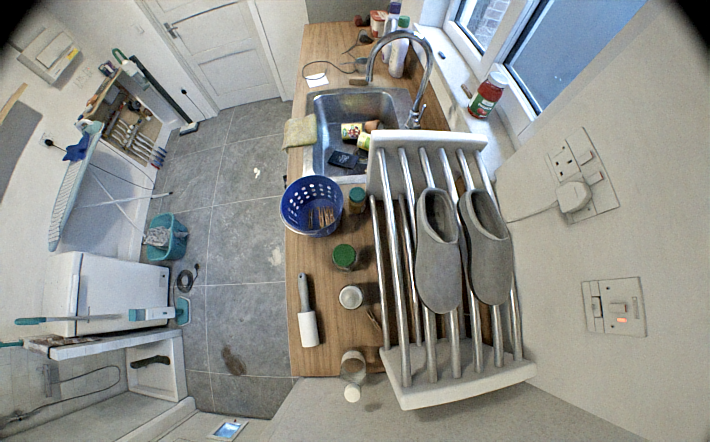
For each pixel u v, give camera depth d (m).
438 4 0.500
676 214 0.097
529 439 0.187
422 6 0.519
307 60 0.811
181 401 1.180
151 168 1.654
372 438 0.267
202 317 1.425
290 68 1.524
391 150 0.386
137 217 1.509
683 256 0.093
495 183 0.429
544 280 0.310
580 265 0.233
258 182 1.671
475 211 0.336
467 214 0.311
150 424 0.834
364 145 0.813
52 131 0.633
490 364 0.310
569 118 0.208
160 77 1.220
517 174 0.352
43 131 0.572
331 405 0.382
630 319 0.147
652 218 0.124
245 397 1.299
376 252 0.553
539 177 0.297
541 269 0.317
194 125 1.803
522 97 0.367
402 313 0.311
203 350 1.368
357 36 0.871
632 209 0.147
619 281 0.165
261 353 1.378
